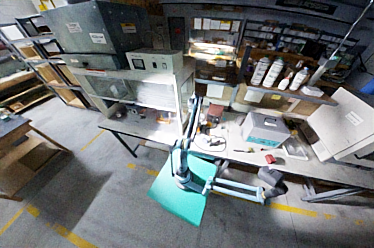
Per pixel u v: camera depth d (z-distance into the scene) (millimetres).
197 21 3022
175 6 4298
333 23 3381
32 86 2610
